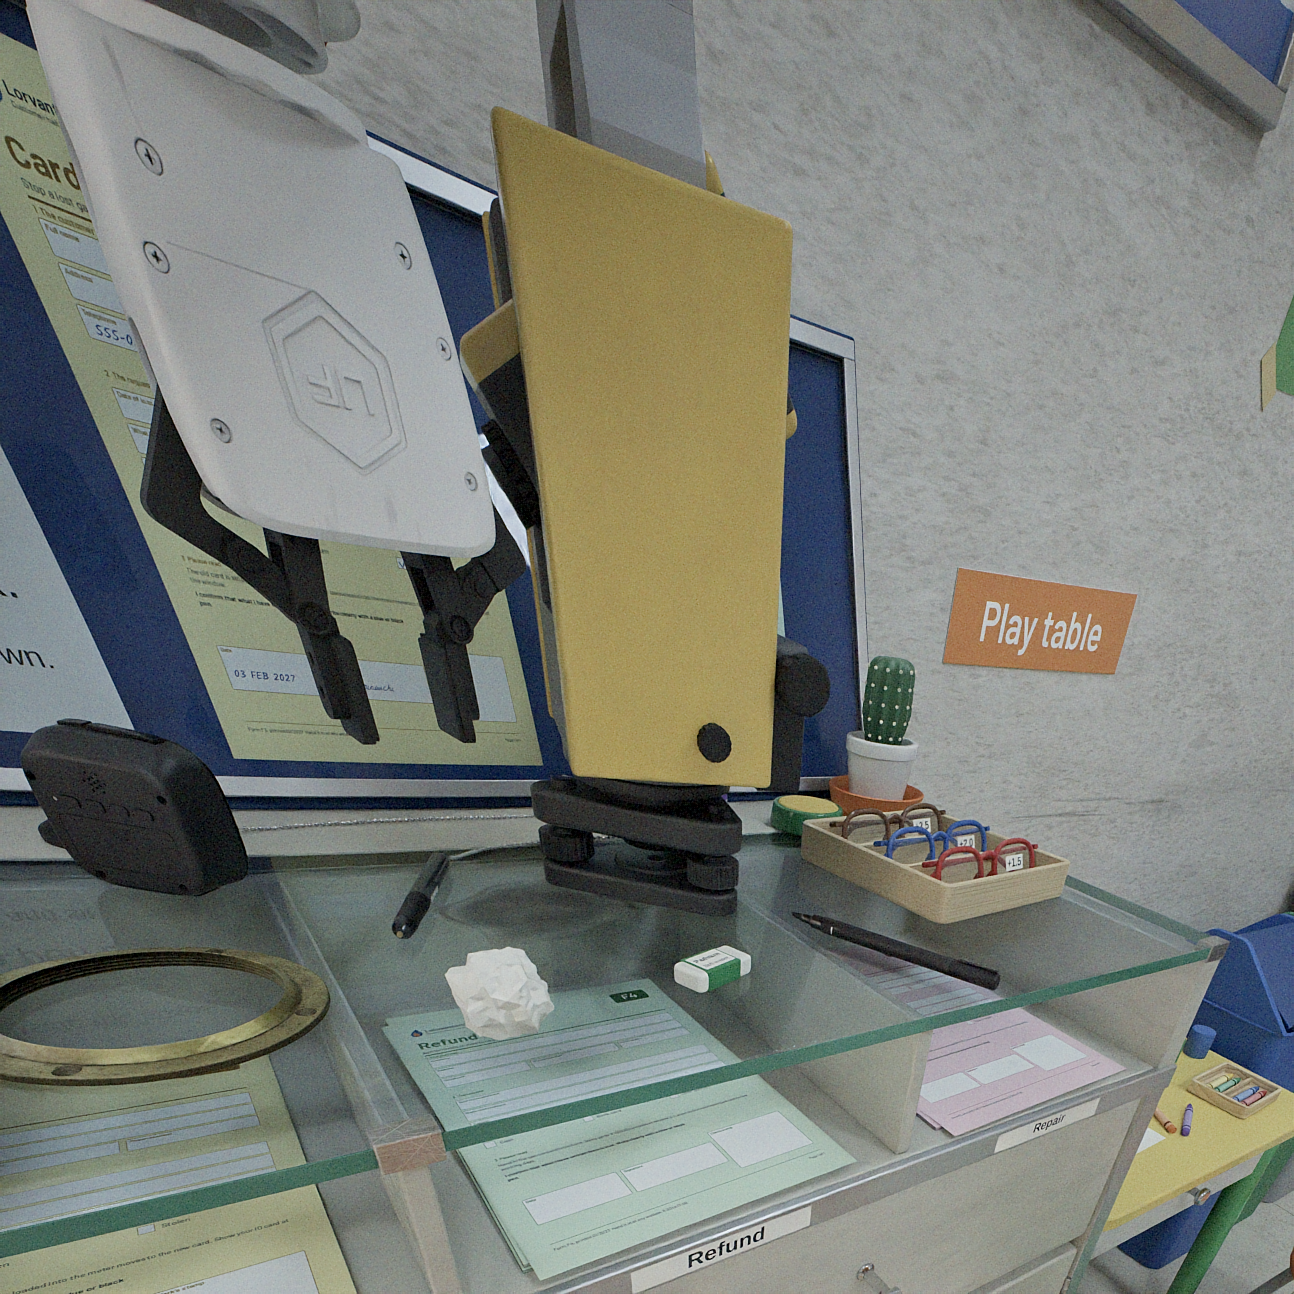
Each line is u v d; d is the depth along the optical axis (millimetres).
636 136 333
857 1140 545
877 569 866
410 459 326
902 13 665
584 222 334
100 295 493
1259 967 1245
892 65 675
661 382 364
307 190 285
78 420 498
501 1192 448
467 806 654
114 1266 381
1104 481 977
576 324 347
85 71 258
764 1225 472
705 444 381
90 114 261
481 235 577
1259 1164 1240
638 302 349
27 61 469
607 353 354
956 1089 610
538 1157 477
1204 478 1065
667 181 336
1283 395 1071
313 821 578
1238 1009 1284
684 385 367
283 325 293
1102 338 885
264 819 567
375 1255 409
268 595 333
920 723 1004
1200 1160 1038
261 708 567
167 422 301
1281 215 940
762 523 405
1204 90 826
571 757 438
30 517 495
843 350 727
